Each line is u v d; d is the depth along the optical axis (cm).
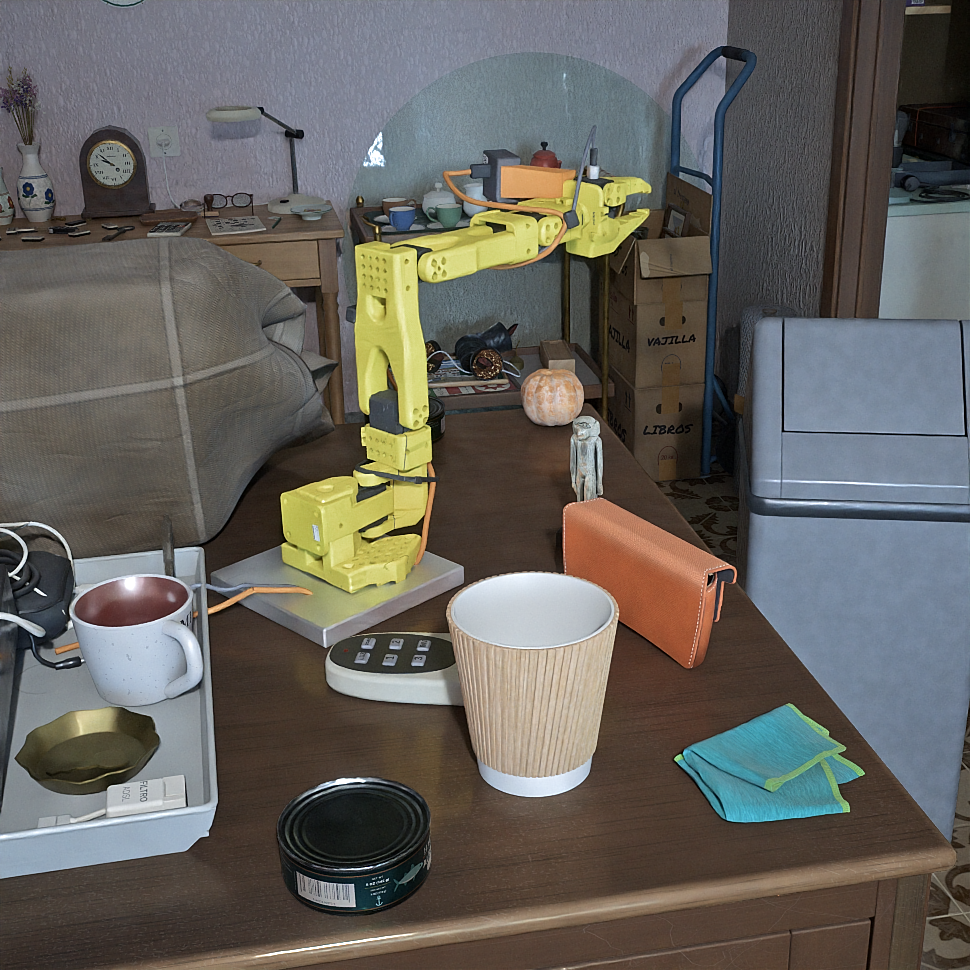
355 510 105.9
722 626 102.1
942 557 199.4
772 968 79.7
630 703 92.3
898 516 197.3
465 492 127.7
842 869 75.9
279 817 75.8
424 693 92.1
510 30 375.7
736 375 405.2
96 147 353.7
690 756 84.4
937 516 196.5
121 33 357.7
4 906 74.4
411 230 338.6
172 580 93.6
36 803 80.9
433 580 107.0
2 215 357.3
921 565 200.4
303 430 124.4
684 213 359.0
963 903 209.5
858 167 318.8
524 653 77.0
